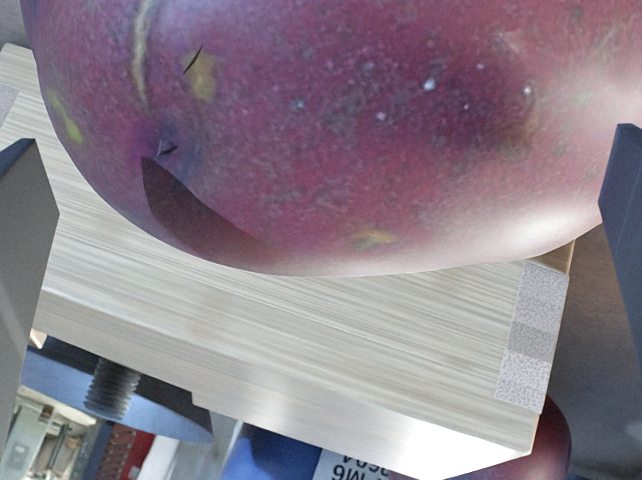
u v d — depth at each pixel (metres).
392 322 0.197
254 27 0.075
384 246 0.092
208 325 0.191
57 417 12.469
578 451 0.432
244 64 0.076
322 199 0.086
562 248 0.210
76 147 0.095
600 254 0.222
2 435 0.074
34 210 0.079
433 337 0.197
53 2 0.086
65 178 0.199
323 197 0.085
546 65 0.078
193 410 0.416
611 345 0.280
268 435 0.477
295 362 0.191
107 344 0.224
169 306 0.192
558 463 0.312
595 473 0.469
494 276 0.205
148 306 0.191
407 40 0.075
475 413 0.192
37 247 0.081
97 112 0.087
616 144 0.076
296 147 0.081
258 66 0.076
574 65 0.079
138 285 0.192
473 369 0.196
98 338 0.220
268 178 0.084
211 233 0.094
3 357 0.074
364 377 0.192
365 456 0.261
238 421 5.728
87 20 0.082
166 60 0.079
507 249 0.098
